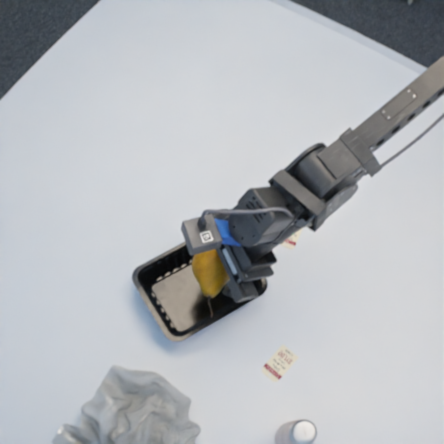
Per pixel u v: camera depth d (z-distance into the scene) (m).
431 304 1.041
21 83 1.194
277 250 1.067
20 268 1.021
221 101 1.200
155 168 1.123
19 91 1.185
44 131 1.145
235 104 1.199
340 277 1.053
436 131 1.208
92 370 0.954
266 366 0.976
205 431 0.924
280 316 1.015
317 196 0.767
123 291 1.016
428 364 0.992
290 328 1.007
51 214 1.069
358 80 1.250
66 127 1.152
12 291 1.001
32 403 0.922
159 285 1.025
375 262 1.069
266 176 1.131
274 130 1.178
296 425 0.832
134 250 1.050
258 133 1.172
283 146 1.163
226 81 1.223
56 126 1.152
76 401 0.930
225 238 0.790
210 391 0.953
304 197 0.760
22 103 1.172
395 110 0.746
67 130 1.149
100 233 1.060
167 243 1.060
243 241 0.777
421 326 1.022
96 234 1.058
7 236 1.045
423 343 1.008
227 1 1.329
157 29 1.277
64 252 1.039
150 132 1.157
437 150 1.186
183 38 1.269
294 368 0.978
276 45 1.277
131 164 1.124
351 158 0.747
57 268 1.026
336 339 1.003
